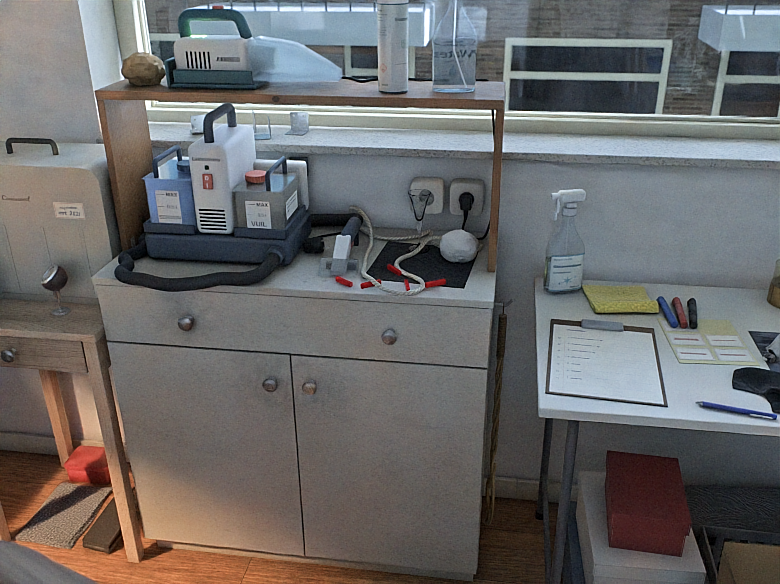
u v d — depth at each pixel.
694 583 1.608
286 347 1.731
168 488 1.972
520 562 2.071
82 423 2.449
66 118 2.005
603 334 1.665
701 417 1.388
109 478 2.369
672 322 1.687
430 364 1.699
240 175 1.764
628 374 1.515
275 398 1.797
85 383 2.377
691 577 1.602
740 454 2.132
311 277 1.716
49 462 2.475
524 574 2.032
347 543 1.959
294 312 1.689
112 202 1.814
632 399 1.435
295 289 1.660
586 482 1.852
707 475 2.177
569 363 1.555
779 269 1.890
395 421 1.773
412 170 1.923
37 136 2.040
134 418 1.888
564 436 2.194
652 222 1.887
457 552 1.916
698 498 2.044
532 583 2.004
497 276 2.012
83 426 2.454
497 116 1.582
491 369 2.136
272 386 1.745
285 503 1.933
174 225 1.750
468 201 1.860
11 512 2.263
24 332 1.776
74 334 1.757
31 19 1.905
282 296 1.676
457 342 1.659
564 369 1.534
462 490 1.830
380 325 1.670
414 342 1.675
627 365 1.546
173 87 1.701
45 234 1.829
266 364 1.760
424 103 1.588
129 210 1.845
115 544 2.122
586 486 1.839
